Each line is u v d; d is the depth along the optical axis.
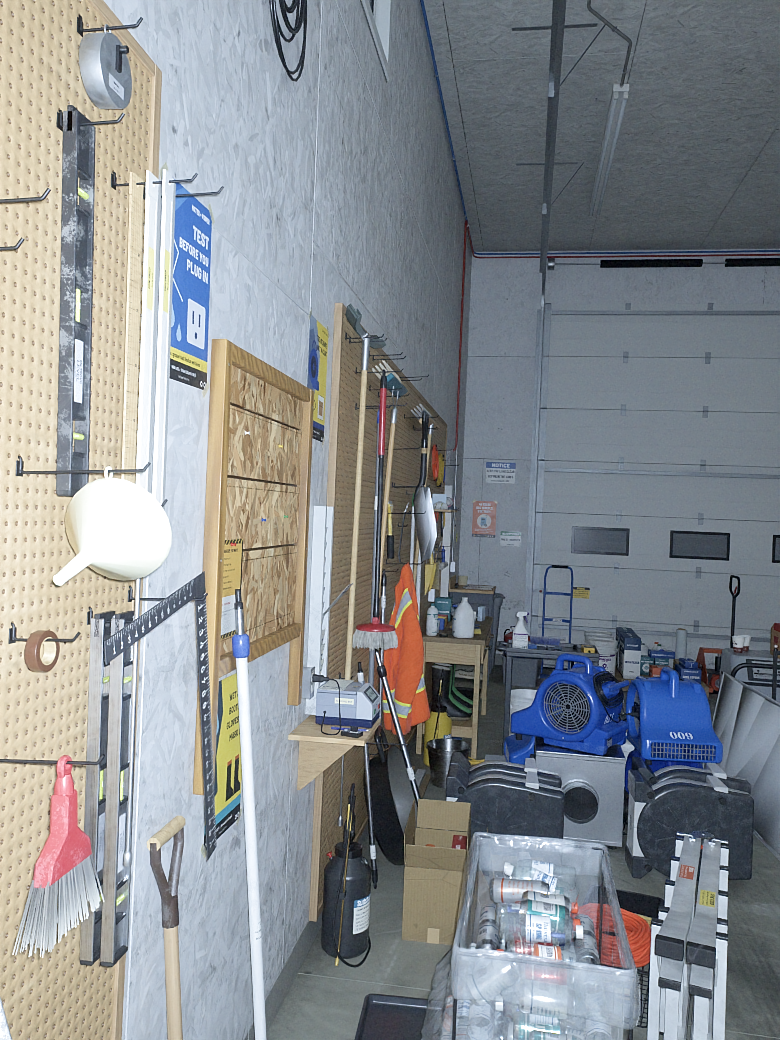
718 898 3.069
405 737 5.824
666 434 9.736
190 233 1.950
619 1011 3.033
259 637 2.540
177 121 1.867
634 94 6.287
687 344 9.706
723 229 9.055
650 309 9.767
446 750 5.412
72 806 1.169
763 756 4.983
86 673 1.521
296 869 3.155
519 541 10.038
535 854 4.098
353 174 3.615
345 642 3.721
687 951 2.293
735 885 4.194
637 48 5.684
